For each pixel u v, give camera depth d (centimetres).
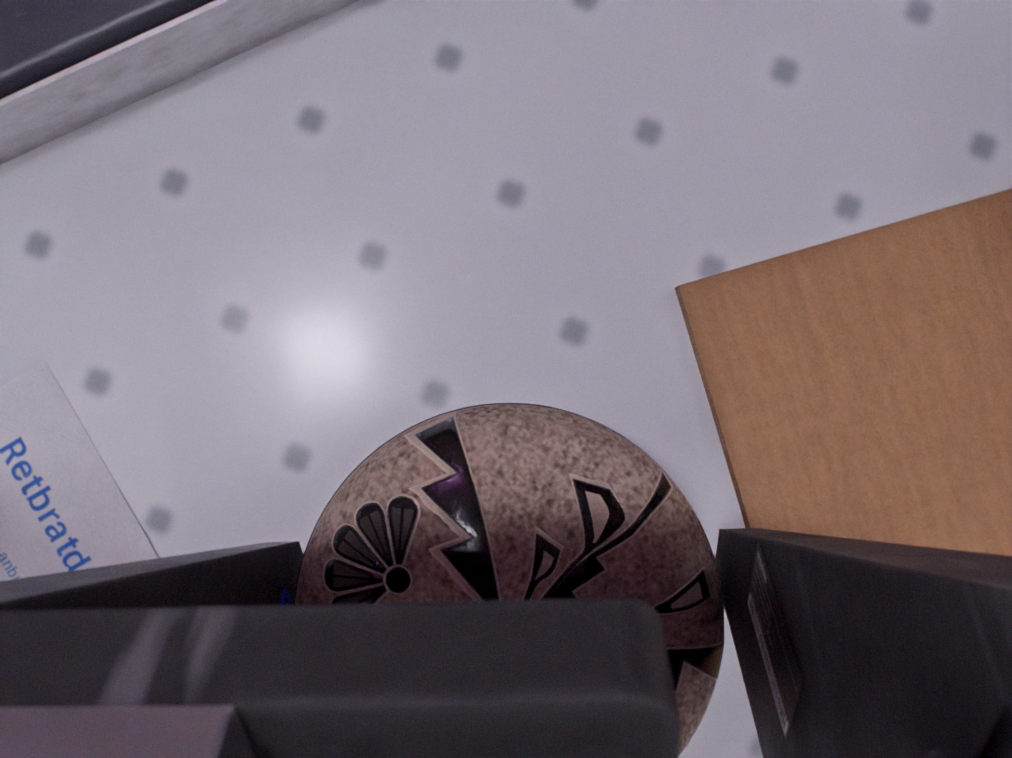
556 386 17.0
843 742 8.8
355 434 17.0
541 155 17.1
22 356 17.1
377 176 17.1
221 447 17.0
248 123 17.1
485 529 12.9
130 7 15.0
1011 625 5.5
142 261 17.1
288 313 17.1
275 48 17.2
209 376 17.0
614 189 17.1
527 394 17.0
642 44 17.1
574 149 17.1
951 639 6.4
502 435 13.5
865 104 17.1
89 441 17.0
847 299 16.6
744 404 16.6
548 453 13.4
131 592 8.9
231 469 17.0
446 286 17.1
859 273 16.6
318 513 17.0
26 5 15.0
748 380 16.6
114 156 17.1
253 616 5.0
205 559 11.0
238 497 17.0
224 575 11.5
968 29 17.1
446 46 17.1
